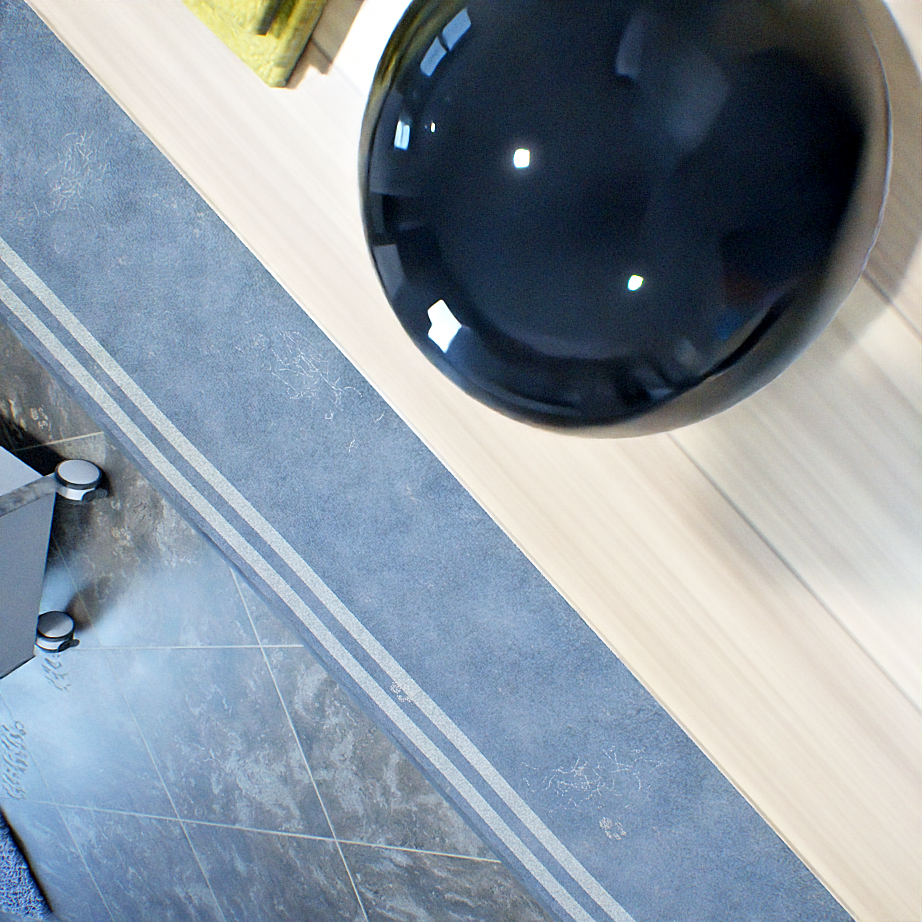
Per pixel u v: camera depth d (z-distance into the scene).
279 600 1.379
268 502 1.304
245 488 1.314
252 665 1.475
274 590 1.374
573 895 1.344
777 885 1.167
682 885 1.241
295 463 1.251
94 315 1.311
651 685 0.173
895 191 0.122
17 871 2.161
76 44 0.174
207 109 0.166
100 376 1.358
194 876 1.827
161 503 1.417
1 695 1.886
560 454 0.162
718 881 1.208
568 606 1.139
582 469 0.161
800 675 0.158
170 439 1.343
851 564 0.146
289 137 0.161
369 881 1.567
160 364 1.291
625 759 1.197
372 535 1.239
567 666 1.178
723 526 0.153
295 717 1.479
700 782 1.156
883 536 0.142
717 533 0.154
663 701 0.173
